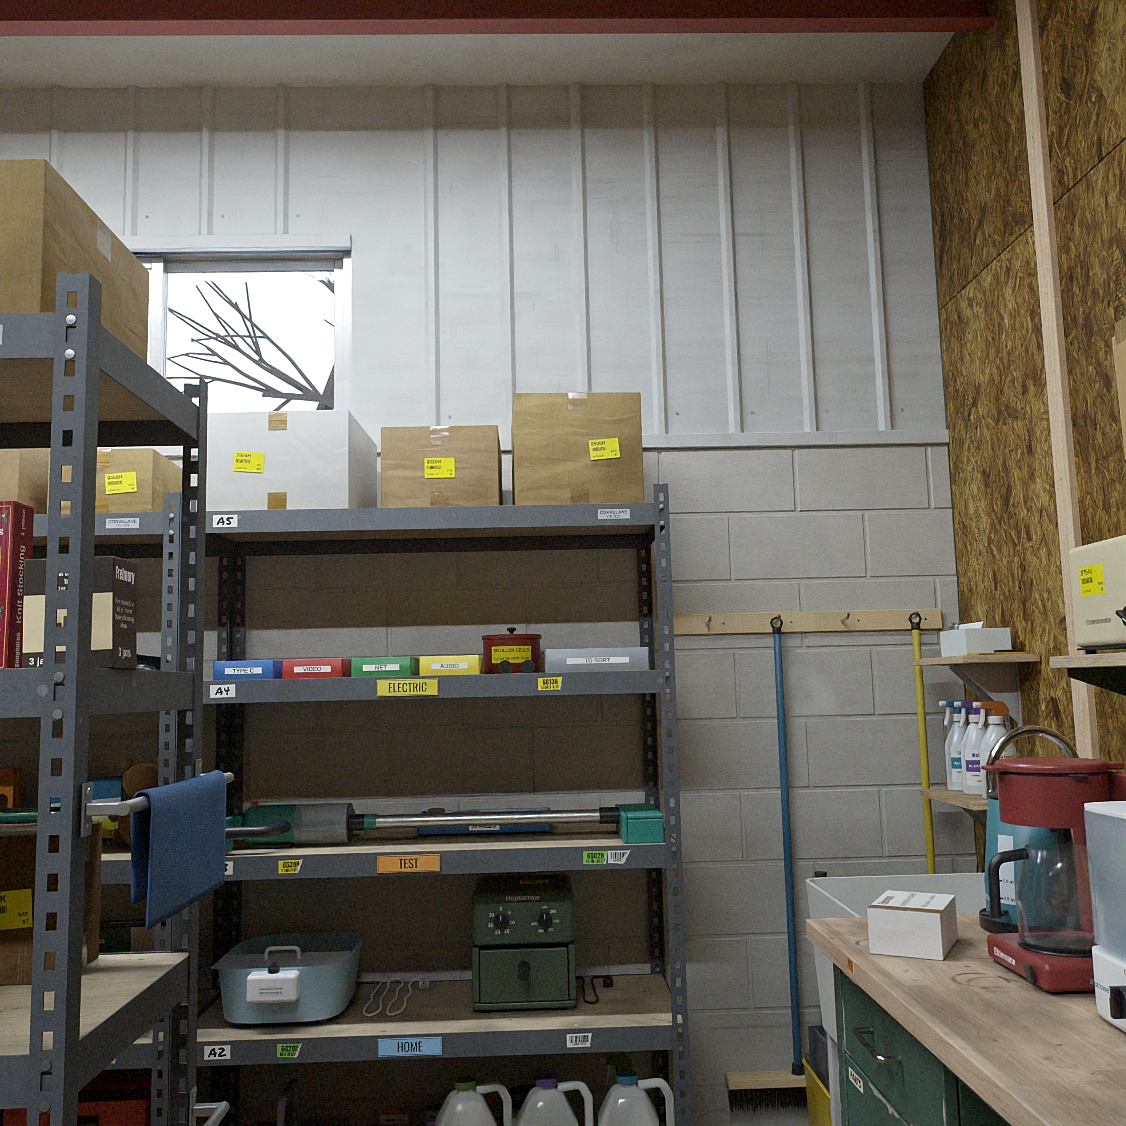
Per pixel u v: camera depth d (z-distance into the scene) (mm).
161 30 2760
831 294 3227
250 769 2997
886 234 3256
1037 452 2618
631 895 2986
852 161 3282
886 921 1630
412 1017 2600
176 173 3213
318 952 2663
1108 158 2274
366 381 3151
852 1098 1767
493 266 3206
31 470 2702
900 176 3280
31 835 1451
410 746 3018
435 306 3172
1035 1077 1117
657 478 3134
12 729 2991
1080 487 2417
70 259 1378
